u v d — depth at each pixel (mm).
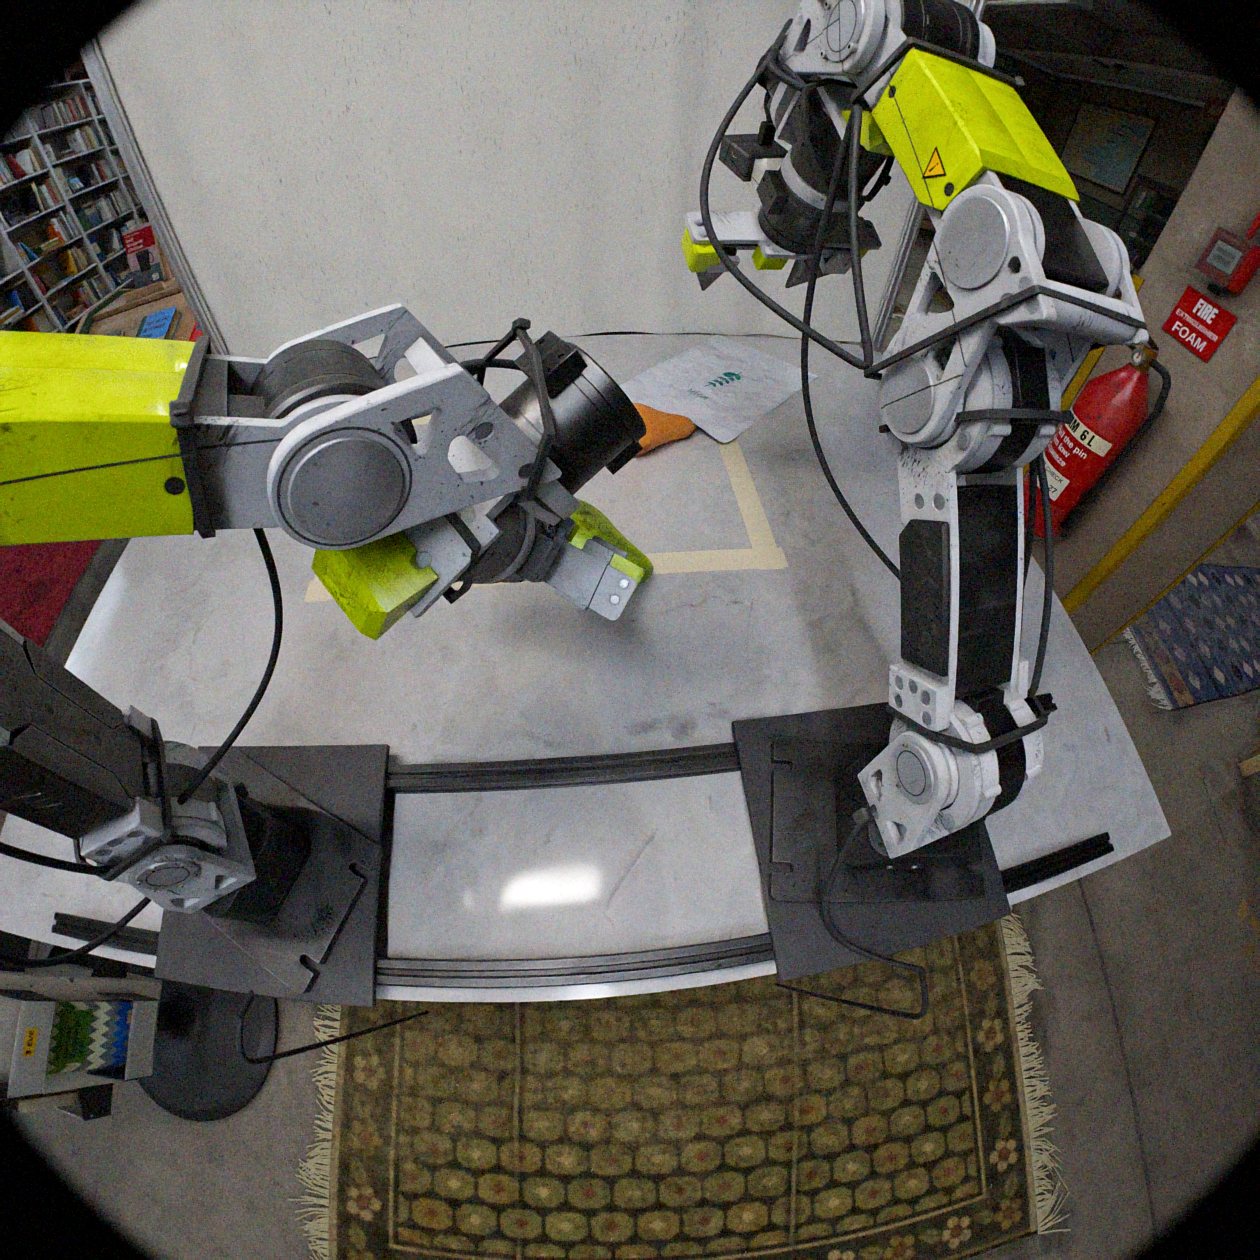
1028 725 225
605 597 308
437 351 191
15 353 79
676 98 523
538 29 429
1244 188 417
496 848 373
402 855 363
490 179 596
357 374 142
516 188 611
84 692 168
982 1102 822
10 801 120
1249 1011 816
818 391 764
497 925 340
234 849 262
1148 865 1129
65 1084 423
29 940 471
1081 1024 899
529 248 695
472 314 785
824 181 236
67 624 1480
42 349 86
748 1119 845
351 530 150
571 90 505
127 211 2878
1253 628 1709
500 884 357
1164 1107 724
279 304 680
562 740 427
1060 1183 671
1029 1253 582
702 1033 961
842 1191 735
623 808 396
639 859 374
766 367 797
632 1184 758
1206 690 1494
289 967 276
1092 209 4015
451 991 309
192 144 432
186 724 407
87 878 307
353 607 181
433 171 573
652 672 467
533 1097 862
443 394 138
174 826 198
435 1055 896
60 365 86
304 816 340
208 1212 583
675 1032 962
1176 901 1053
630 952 321
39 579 1606
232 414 119
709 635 491
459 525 185
